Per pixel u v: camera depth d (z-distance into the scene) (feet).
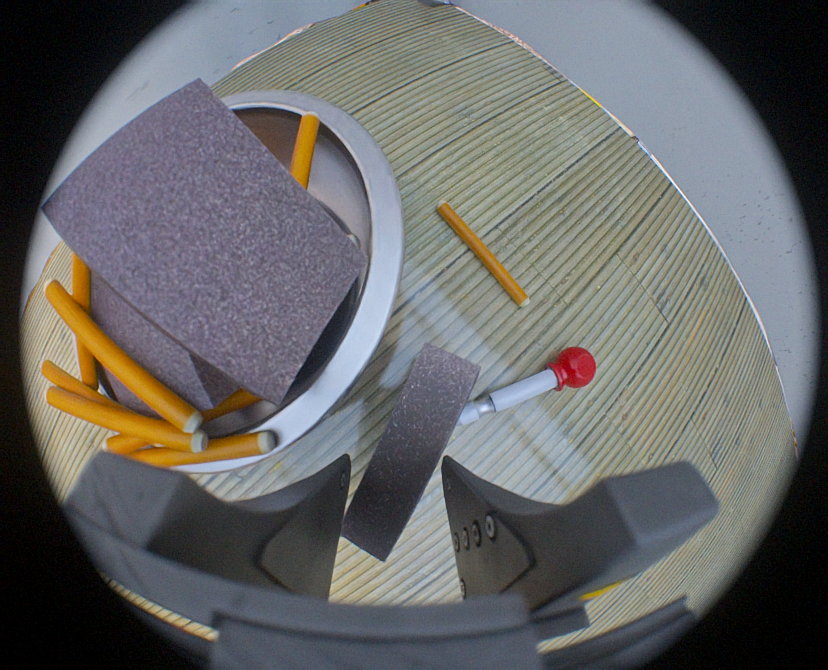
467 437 0.642
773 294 0.652
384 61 0.784
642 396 0.681
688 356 0.707
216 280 0.256
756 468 0.675
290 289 0.316
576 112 0.802
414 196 0.714
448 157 0.737
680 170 0.747
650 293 0.723
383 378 0.649
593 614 0.585
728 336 0.730
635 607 0.589
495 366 0.668
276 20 0.699
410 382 0.412
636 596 0.595
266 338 0.293
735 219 0.665
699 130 0.589
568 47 0.725
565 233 0.727
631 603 0.591
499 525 0.205
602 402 0.672
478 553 0.248
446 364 0.408
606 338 0.695
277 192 0.305
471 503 0.280
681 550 0.622
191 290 0.238
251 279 0.283
